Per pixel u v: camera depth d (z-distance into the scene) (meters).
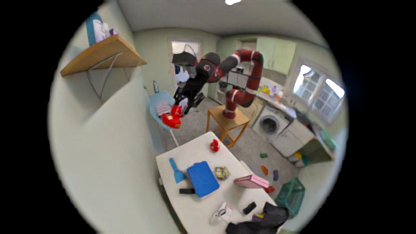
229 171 0.402
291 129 0.790
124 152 0.276
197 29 1.182
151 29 0.784
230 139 1.403
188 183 0.360
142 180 0.296
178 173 0.401
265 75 1.261
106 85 0.226
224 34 1.378
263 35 0.730
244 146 1.371
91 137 0.107
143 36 0.813
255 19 0.402
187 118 2.070
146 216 0.131
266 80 1.297
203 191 0.283
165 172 0.403
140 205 0.157
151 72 1.465
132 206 0.120
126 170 0.225
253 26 0.615
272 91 1.087
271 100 1.047
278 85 1.079
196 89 0.265
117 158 0.207
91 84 0.116
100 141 0.146
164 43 1.161
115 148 0.221
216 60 0.264
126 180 0.189
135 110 0.637
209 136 0.621
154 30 0.833
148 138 0.754
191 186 0.347
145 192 0.250
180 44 2.298
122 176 0.181
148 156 0.551
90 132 0.107
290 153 0.821
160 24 0.722
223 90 2.247
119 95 0.372
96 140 0.127
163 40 1.099
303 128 0.564
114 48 0.092
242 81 0.605
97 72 0.142
